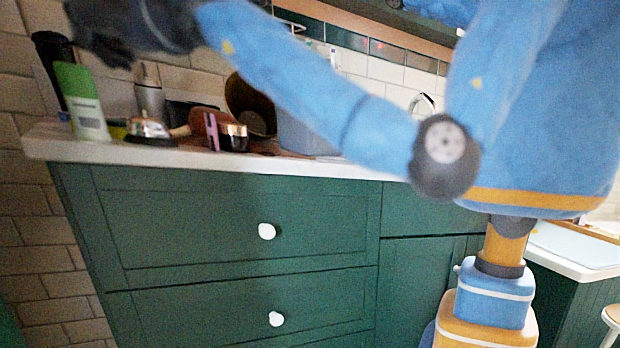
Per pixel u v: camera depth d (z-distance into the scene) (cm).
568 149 57.0
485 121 39.2
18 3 76.1
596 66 51.5
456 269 123.8
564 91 53.3
